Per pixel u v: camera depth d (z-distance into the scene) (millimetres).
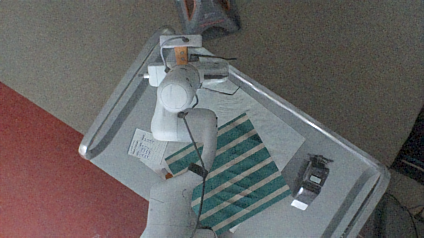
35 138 1827
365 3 1842
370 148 1803
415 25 1833
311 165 1006
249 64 1833
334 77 1824
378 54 1828
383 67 1824
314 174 1005
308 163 1072
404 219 1339
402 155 1792
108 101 995
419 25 1833
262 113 1080
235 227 1064
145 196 1073
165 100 689
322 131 1059
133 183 1075
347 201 1065
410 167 1788
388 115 1811
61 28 1856
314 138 1075
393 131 1806
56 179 1815
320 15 1842
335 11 1842
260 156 1073
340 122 1812
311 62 1830
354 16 1839
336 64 1828
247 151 1074
